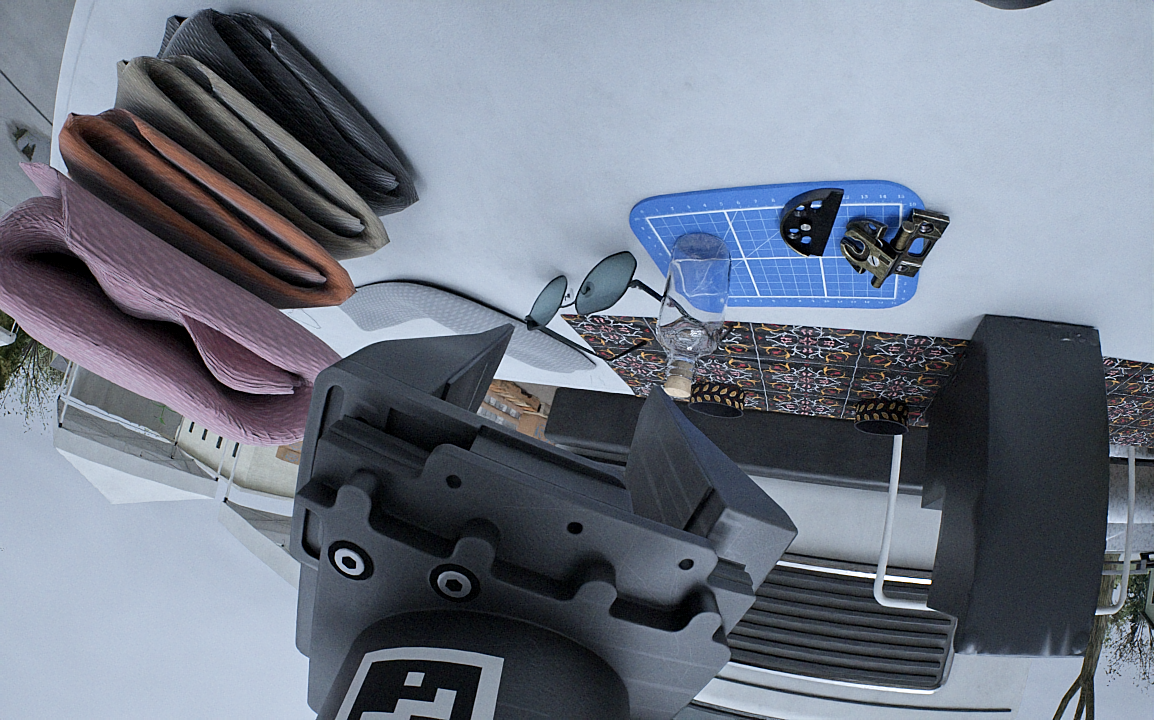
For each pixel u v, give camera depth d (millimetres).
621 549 73
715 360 482
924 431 1362
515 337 510
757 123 193
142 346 145
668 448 129
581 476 82
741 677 1357
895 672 1147
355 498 64
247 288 249
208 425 182
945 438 349
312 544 90
